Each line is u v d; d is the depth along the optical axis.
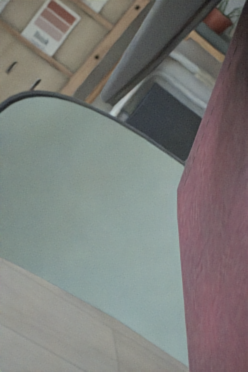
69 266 0.605
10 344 1.771
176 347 0.652
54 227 0.582
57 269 0.603
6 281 1.962
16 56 2.291
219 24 2.258
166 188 0.591
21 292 1.972
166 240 0.614
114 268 0.615
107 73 2.376
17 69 2.310
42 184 0.557
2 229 0.567
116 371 2.000
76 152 0.553
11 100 0.508
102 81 2.380
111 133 0.554
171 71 2.460
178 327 0.647
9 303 1.896
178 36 0.115
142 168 0.578
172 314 0.642
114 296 0.627
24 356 1.773
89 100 2.398
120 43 2.400
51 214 0.575
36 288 2.037
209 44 2.222
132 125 2.441
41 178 0.554
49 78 2.333
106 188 0.578
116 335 2.143
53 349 1.876
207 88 2.501
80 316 2.085
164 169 0.583
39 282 2.072
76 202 0.576
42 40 2.269
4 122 0.515
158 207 0.599
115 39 2.282
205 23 2.271
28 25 2.245
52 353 1.860
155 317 0.641
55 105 0.524
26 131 0.527
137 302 0.633
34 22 2.244
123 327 2.206
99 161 0.564
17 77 2.321
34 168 0.547
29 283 2.032
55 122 0.532
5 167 0.537
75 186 0.569
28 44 2.263
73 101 0.529
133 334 2.216
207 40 2.231
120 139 0.560
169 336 0.648
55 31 2.264
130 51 0.121
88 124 0.543
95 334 2.068
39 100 0.516
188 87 2.492
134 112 2.428
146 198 0.592
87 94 2.464
